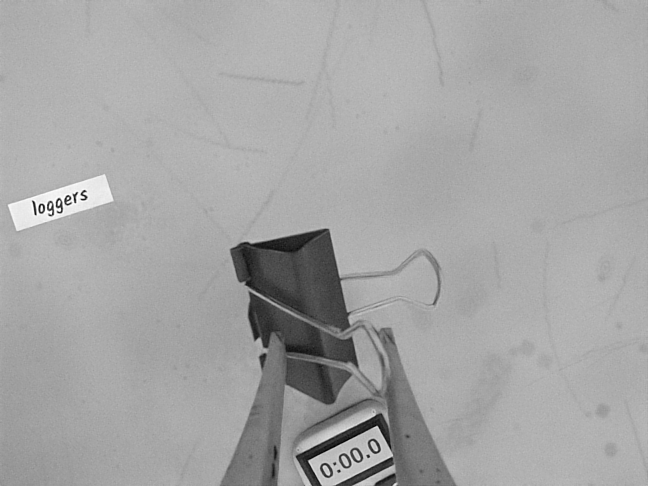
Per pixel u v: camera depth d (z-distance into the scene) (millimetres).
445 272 312
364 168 307
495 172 308
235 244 311
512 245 311
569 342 316
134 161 307
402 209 309
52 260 311
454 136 306
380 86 304
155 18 300
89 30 301
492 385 318
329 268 174
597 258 312
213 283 313
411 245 311
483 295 313
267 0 299
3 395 318
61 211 309
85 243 311
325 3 300
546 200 309
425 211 309
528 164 307
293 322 168
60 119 305
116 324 315
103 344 316
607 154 307
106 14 300
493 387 318
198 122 305
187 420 319
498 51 302
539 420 320
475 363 317
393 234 310
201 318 314
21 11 300
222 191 308
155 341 315
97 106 304
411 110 305
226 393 318
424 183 308
